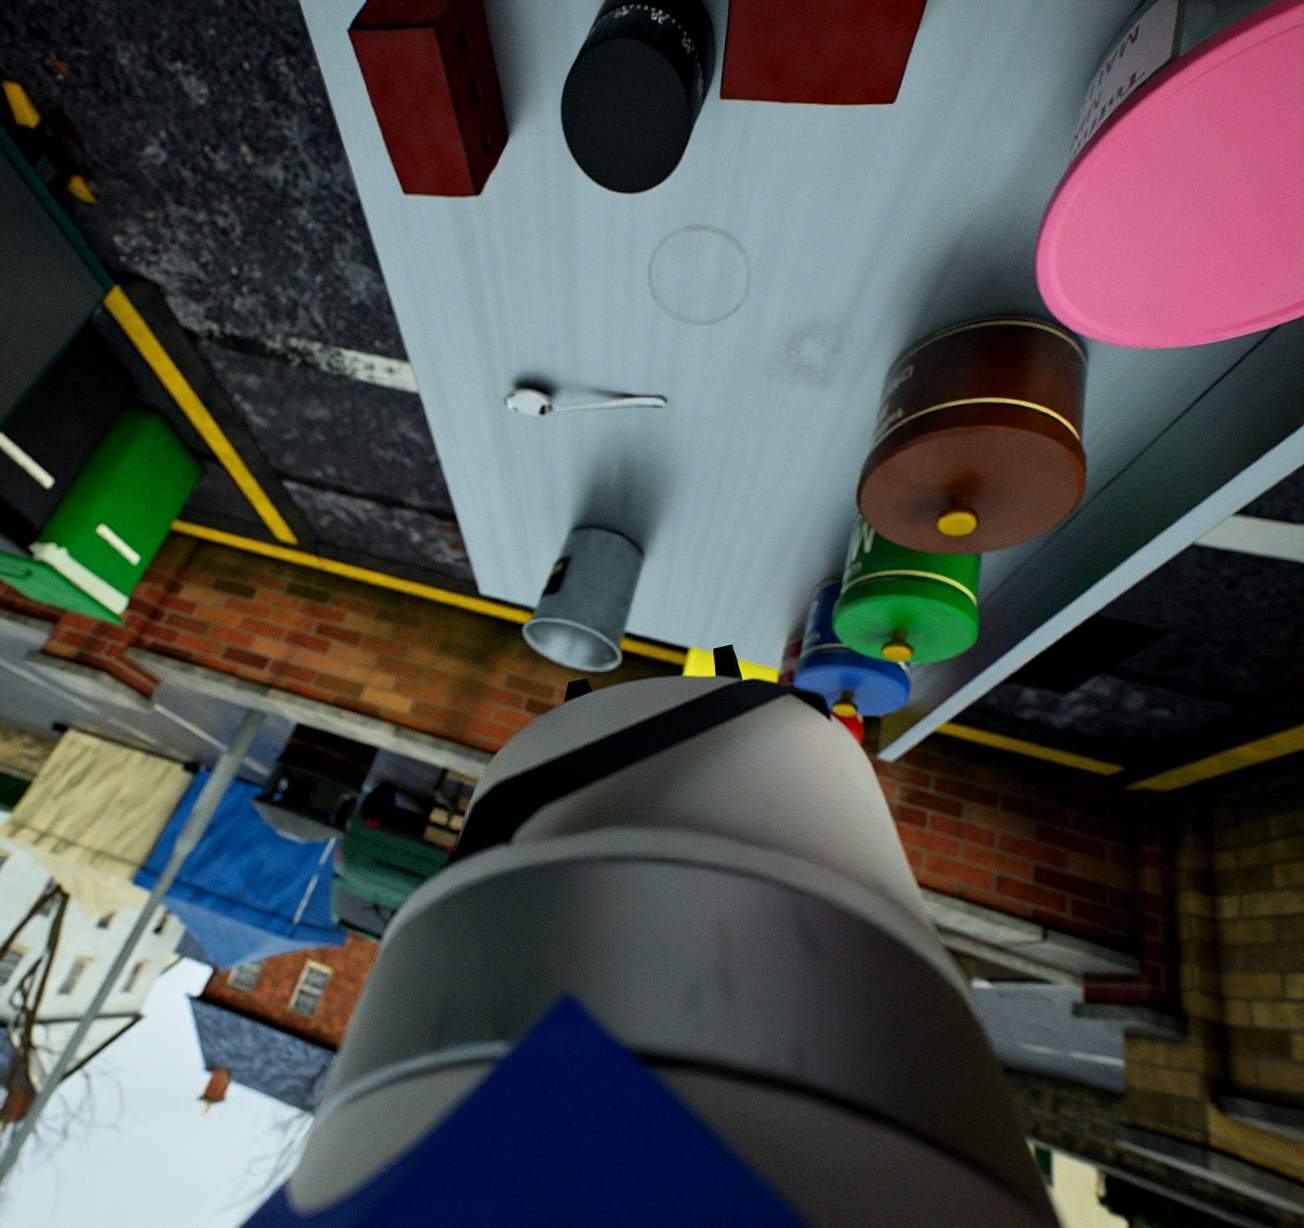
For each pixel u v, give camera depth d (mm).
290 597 3189
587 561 721
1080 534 521
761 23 301
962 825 2586
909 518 460
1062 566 533
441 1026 64
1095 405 457
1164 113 265
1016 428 383
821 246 420
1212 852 2375
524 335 547
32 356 1583
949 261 407
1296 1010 1990
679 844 73
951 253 403
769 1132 52
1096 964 2419
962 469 413
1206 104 261
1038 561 573
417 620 3096
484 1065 58
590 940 65
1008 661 588
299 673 3023
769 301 460
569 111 353
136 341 2105
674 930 65
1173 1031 2226
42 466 2140
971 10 319
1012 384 399
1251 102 258
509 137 423
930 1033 64
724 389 532
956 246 399
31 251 1532
